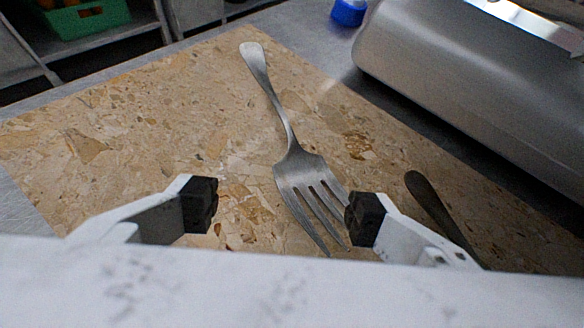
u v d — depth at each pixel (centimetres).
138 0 142.7
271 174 18.4
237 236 15.4
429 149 23.3
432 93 22.3
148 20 133.8
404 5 20.6
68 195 14.8
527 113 18.6
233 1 172.3
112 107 19.0
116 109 19.0
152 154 17.4
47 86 125.3
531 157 20.3
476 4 35.8
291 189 17.4
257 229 15.9
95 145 17.0
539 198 22.8
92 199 15.0
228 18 194.2
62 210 14.3
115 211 6.4
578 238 20.6
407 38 20.8
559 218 21.9
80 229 5.7
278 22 31.7
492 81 18.9
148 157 17.3
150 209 6.8
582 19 7.7
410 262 7.6
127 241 5.6
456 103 21.5
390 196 19.3
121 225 5.9
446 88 21.2
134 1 141.4
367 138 22.5
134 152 17.3
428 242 7.0
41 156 15.9
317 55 29.1
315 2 37.1
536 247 19.3
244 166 18.3
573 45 32.9
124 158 16.9
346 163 20.4
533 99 18.0
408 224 7.7
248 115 21.3
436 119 26.5
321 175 18.7
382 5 21.0
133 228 5.9
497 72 18.6
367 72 25.3
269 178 18.2
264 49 27.3
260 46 26.3
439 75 20.9
